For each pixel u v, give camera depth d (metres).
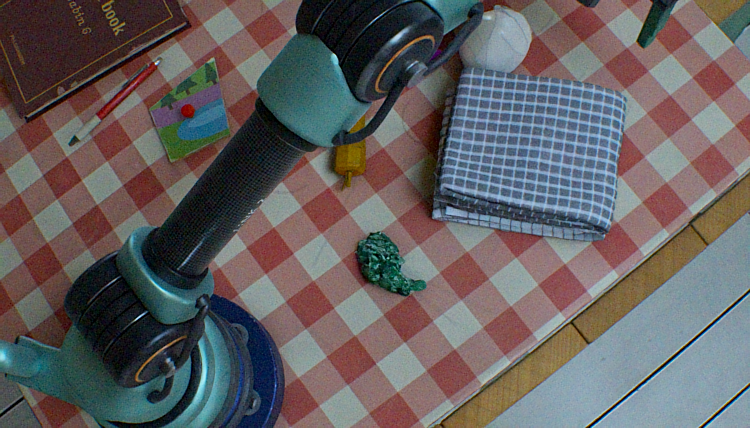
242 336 0.829
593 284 0.868
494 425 1.563
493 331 0.865
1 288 0.917
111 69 0.971
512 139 0.848
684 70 0.919
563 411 1.559
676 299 1.593
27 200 0.941
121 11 0.967
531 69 0.932
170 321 0.554
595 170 0.830
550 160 0.836
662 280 0.900
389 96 0.487
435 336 0.868
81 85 0.969
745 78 0.911
